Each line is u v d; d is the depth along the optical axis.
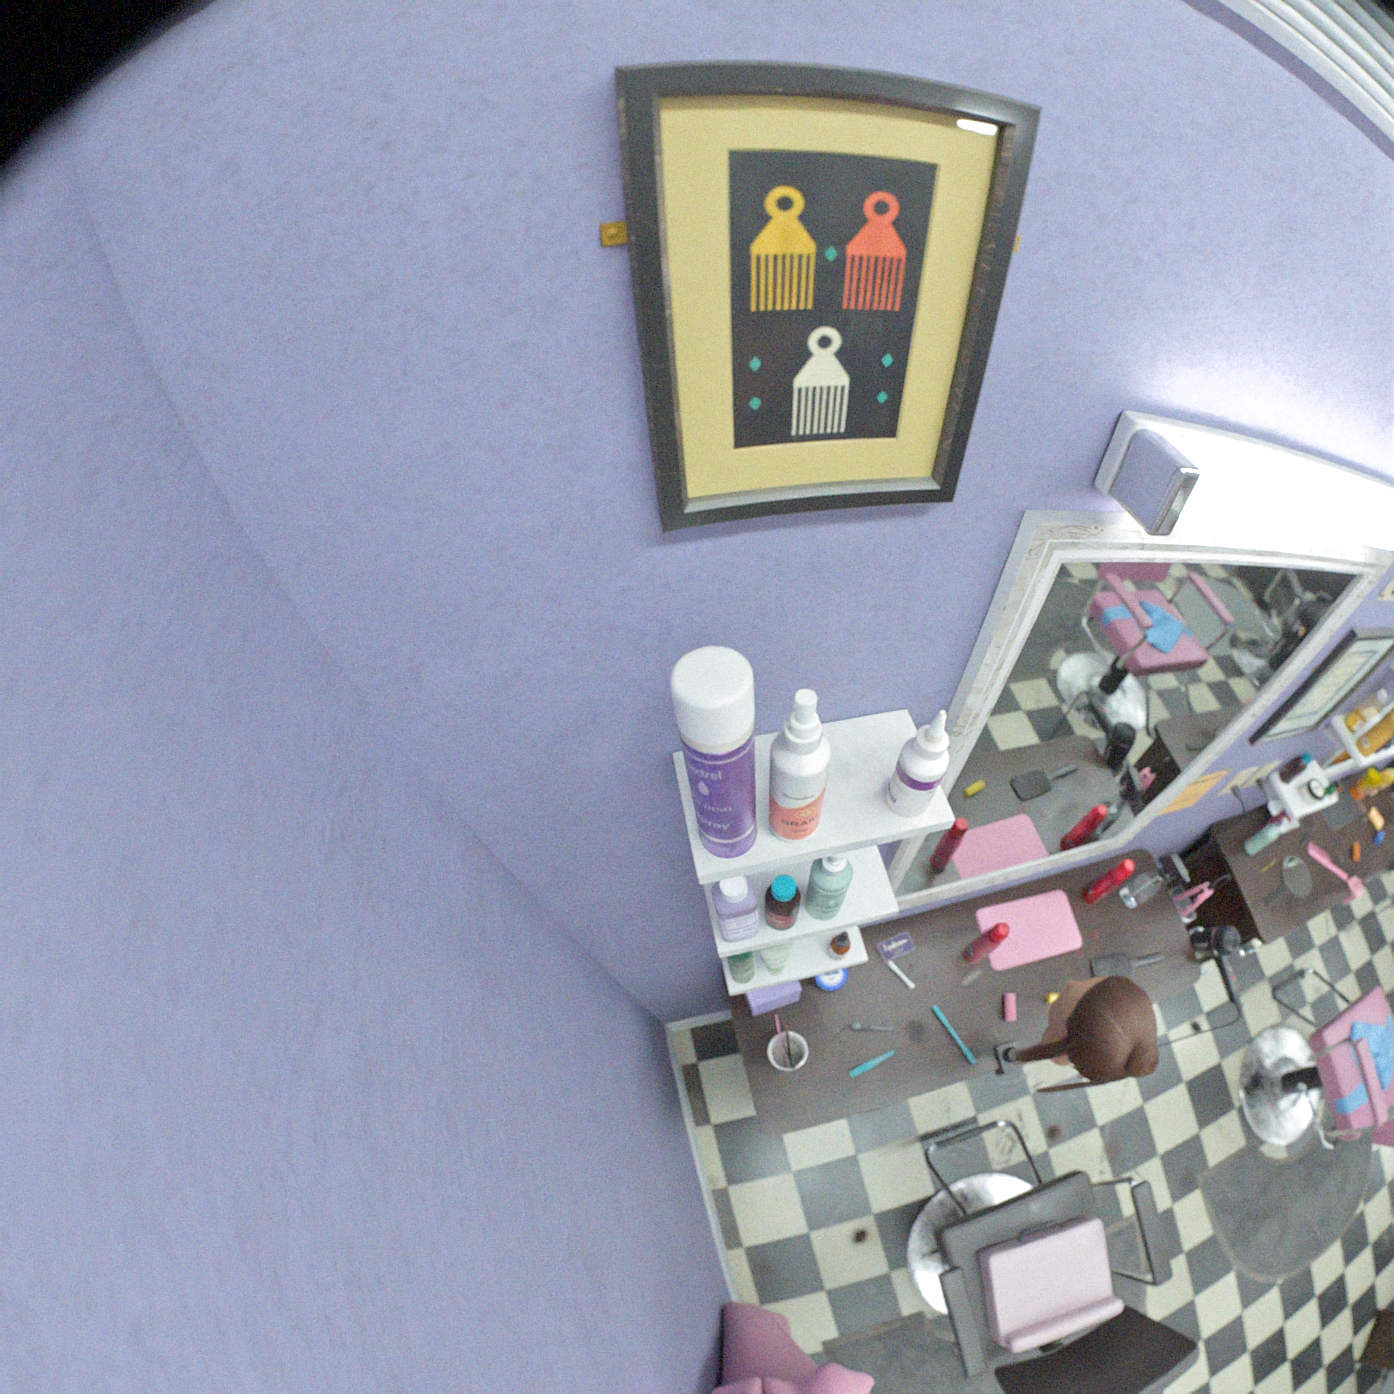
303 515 0.284
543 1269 0.488
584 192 0.181
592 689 0.526
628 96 0.129
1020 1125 1.981
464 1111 0.462
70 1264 0.070
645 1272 0.831
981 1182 1.868
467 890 0.616
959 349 0.298
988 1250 1.328
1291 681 0.875
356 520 0.305
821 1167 1.919
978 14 0.098
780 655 0.552
